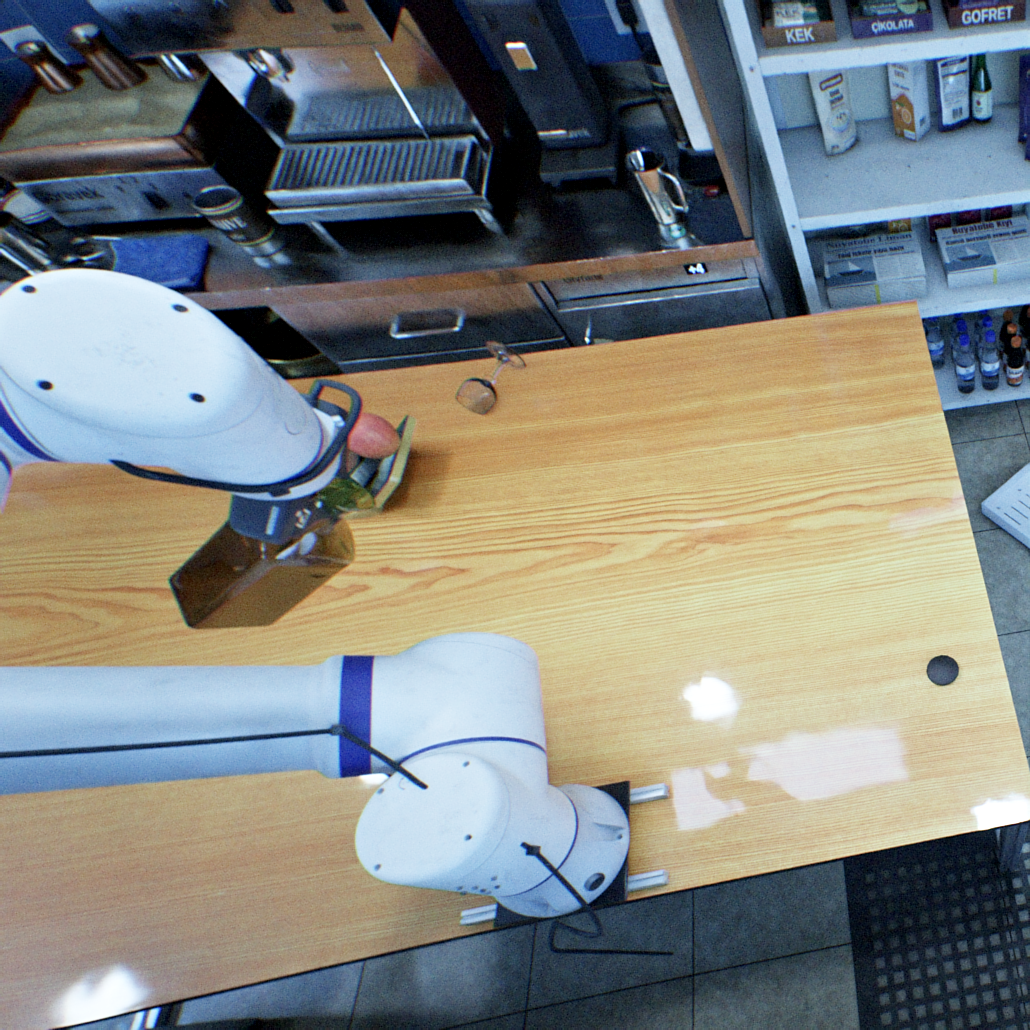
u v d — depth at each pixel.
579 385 1.518
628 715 1.170
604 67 1.683
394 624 1.255
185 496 1.387
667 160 1.626
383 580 1.297
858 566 1.298
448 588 1.288
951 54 1.449
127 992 0.999
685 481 1.394
